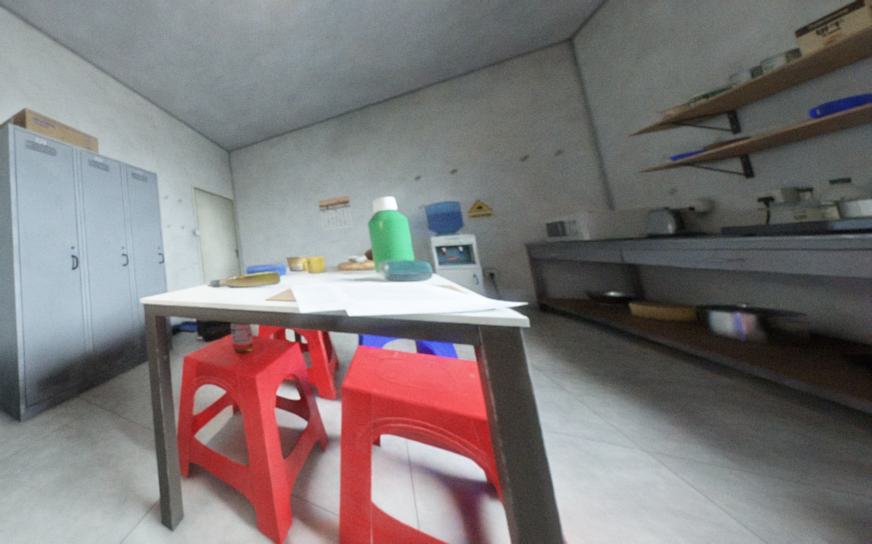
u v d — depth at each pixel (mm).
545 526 281
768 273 1245
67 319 1240
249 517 605
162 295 682
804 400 877
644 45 1606
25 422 1043
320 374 1091
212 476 725
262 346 833
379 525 490
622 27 1716
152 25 1758
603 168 2019
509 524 312
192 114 2862
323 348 1128
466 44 2108
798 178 1114
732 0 1218
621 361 1223
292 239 3380
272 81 2404
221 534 571
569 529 537
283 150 3459
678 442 738
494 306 322
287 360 765
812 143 1065
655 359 1221
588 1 1790
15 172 1146
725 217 1365
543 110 2195
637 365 1177
